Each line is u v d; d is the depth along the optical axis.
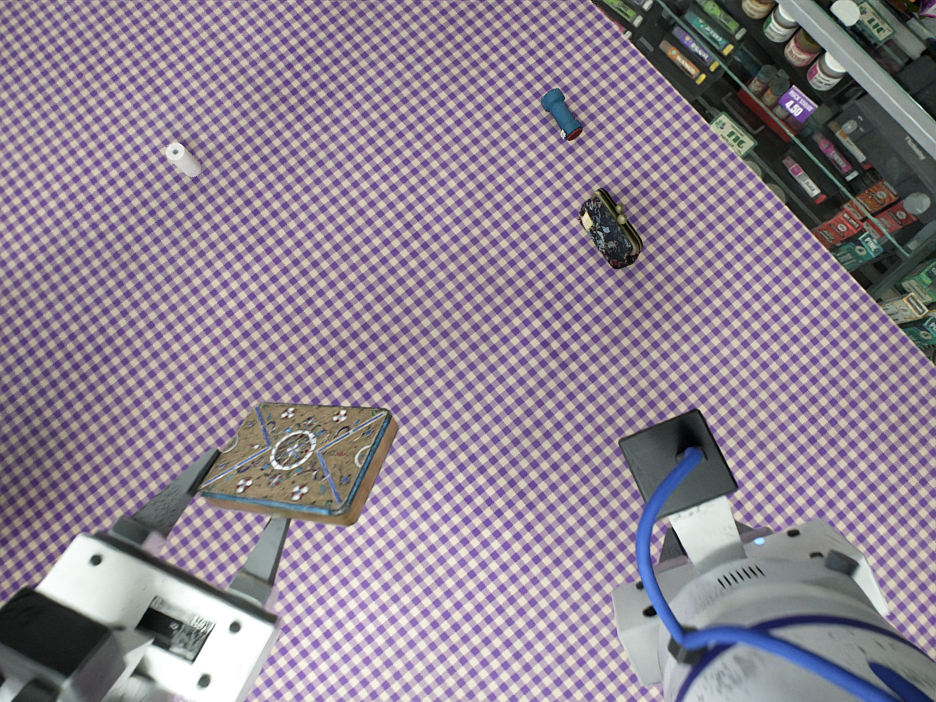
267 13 0.744
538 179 0.709
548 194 0.707
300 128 0.722
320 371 0.681
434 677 0.635
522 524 0.655
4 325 0.694
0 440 0.675
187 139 0.722
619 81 0.725
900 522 0.650
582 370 0.678
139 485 0.666
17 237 0.708
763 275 0.690
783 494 0.656
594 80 0.726
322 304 0.692
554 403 0.673
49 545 0.658
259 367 0.683
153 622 0.285
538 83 0.726
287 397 0.678
